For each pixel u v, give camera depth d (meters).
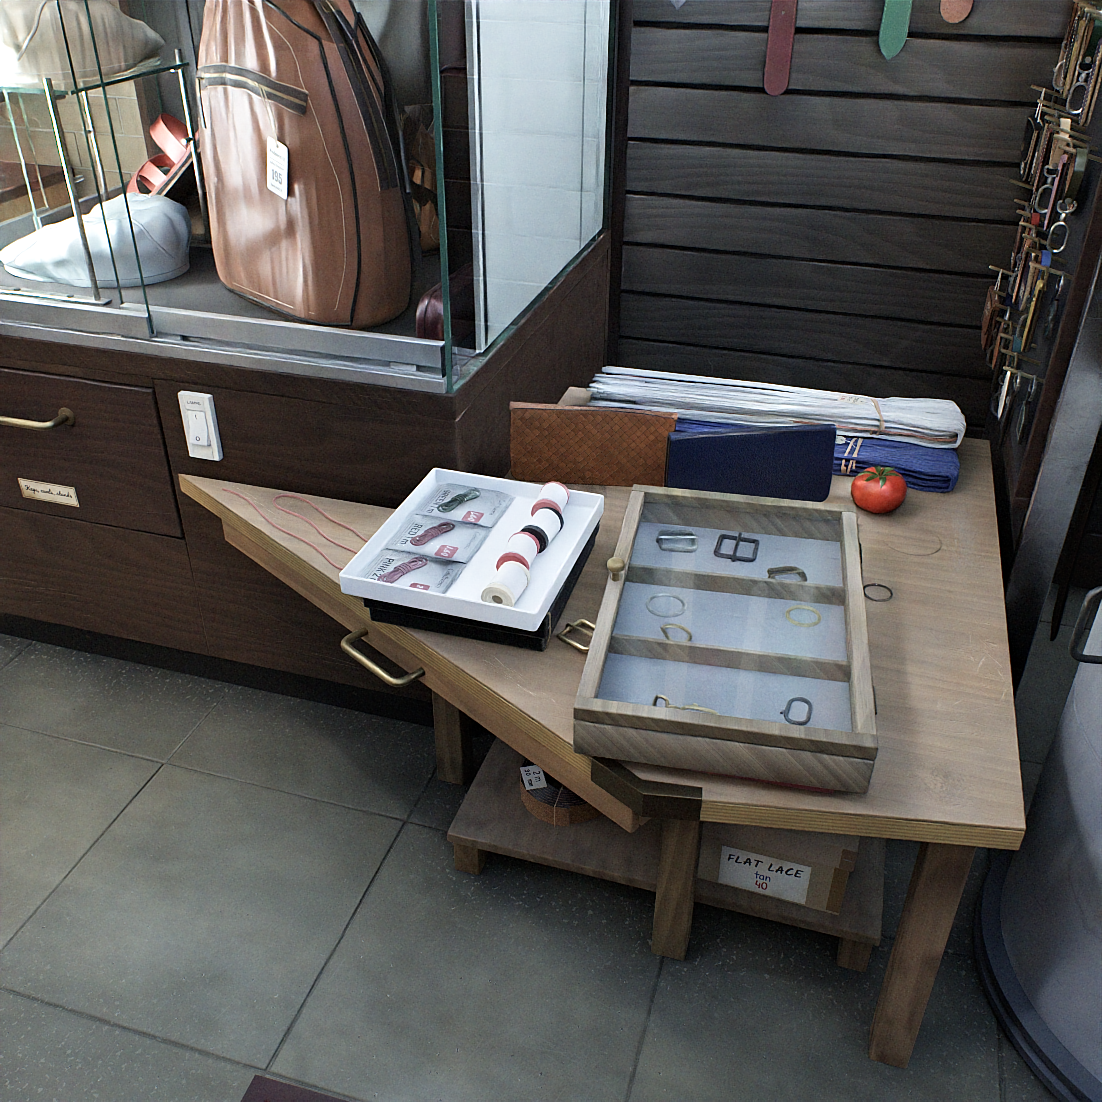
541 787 1.194
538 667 0.953
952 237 1.499
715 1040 1.040
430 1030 1.047
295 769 1.351
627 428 1.195
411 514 1.093
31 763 1.358
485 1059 1.022
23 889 1.190
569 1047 1.033
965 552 1.120
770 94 1.441
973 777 0.839
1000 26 1.354
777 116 1.485
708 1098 0.991
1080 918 0.940
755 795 0.822
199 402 1.205
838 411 1.272
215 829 1.266
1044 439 1.100
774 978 1.099
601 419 1.192
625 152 1.589
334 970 1.104
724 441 1.143
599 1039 1.040
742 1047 1.034
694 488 1.169
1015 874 1.076
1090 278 1.010
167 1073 1.008
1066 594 1.222
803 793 0.824
